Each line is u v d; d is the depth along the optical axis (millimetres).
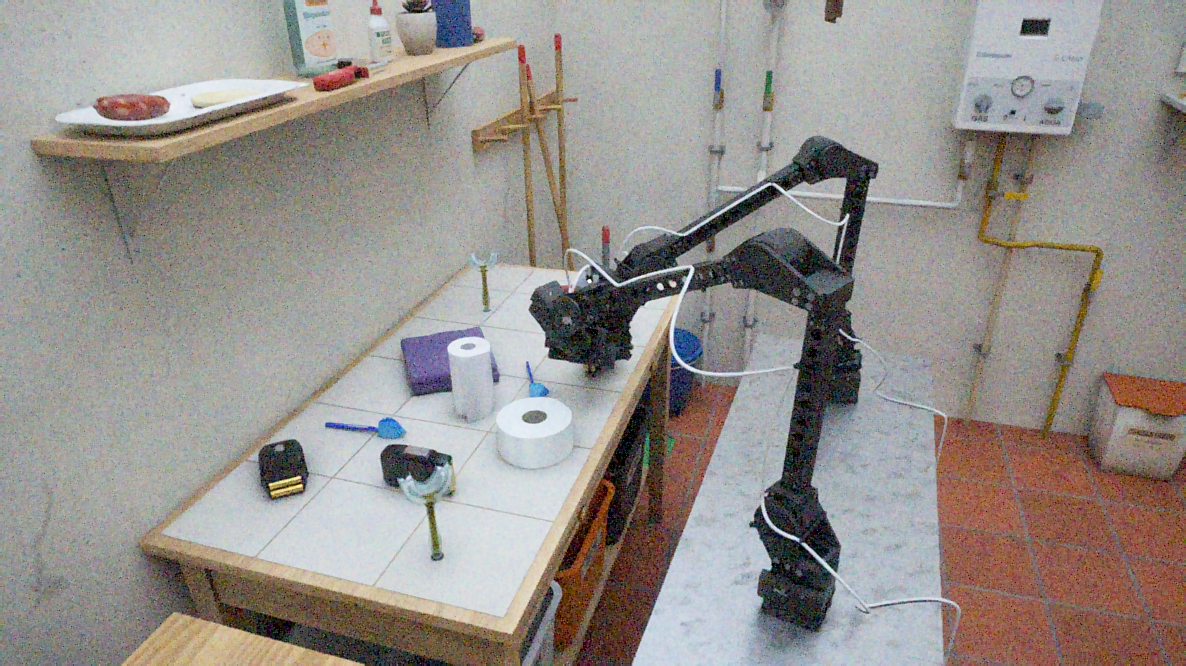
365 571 1104
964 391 2748
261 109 1071
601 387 1552
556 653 1688
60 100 968
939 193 2476
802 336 2837
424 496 1073
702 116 2588
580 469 1313
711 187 2625
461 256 2126
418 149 1834
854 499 1402
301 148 1428
